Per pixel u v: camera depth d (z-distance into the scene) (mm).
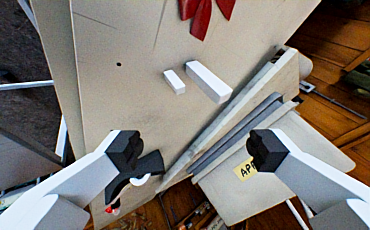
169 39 143
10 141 296
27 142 336
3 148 299
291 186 52
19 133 321
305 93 1375
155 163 319
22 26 664
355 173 1126
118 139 59
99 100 152
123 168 61
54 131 1186
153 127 258
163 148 366
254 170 377
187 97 244
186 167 502
